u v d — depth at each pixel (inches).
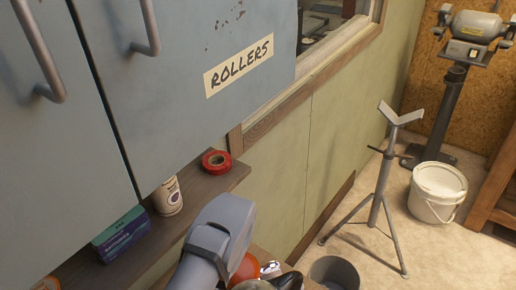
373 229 85.68
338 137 73.34
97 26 12.24
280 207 61.31
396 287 74.26
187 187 32.76
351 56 61.64
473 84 95.07
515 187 82.88
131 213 27.51
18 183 11.95
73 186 13.72
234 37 18.35
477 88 94.98
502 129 96.54
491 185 75.38
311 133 60.74
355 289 68.61
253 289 27.96
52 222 13.53
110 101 13.72
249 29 19.11
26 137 11.63
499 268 76.70
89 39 12.17
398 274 76.48
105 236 25.94
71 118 12.66
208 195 31.91
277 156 53.15
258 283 28.70
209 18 16.42
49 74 10.04
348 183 92.05
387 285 74.68
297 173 62.06
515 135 67.31
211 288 20.46
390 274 76.56
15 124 11.21
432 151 97.55
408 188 95.34
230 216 22.50
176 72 15.97
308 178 67.51
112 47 12.98
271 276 39.24
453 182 83.77
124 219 27.09
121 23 12.93
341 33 60.68
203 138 19.25
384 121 102.18
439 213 83.20
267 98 23.19
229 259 20.92
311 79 52.62
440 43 94.77
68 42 11.64
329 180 79.01
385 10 67.45
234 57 18.90
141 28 13.68
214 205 23.25
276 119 47.65
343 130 74.38
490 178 74.70
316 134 62.78
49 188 12.93
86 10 11.74
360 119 81.67
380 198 73.30
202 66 17.19
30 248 13.17
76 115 12.78
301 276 30.91
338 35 60.09
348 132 77.73
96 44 12.44
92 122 13.41
